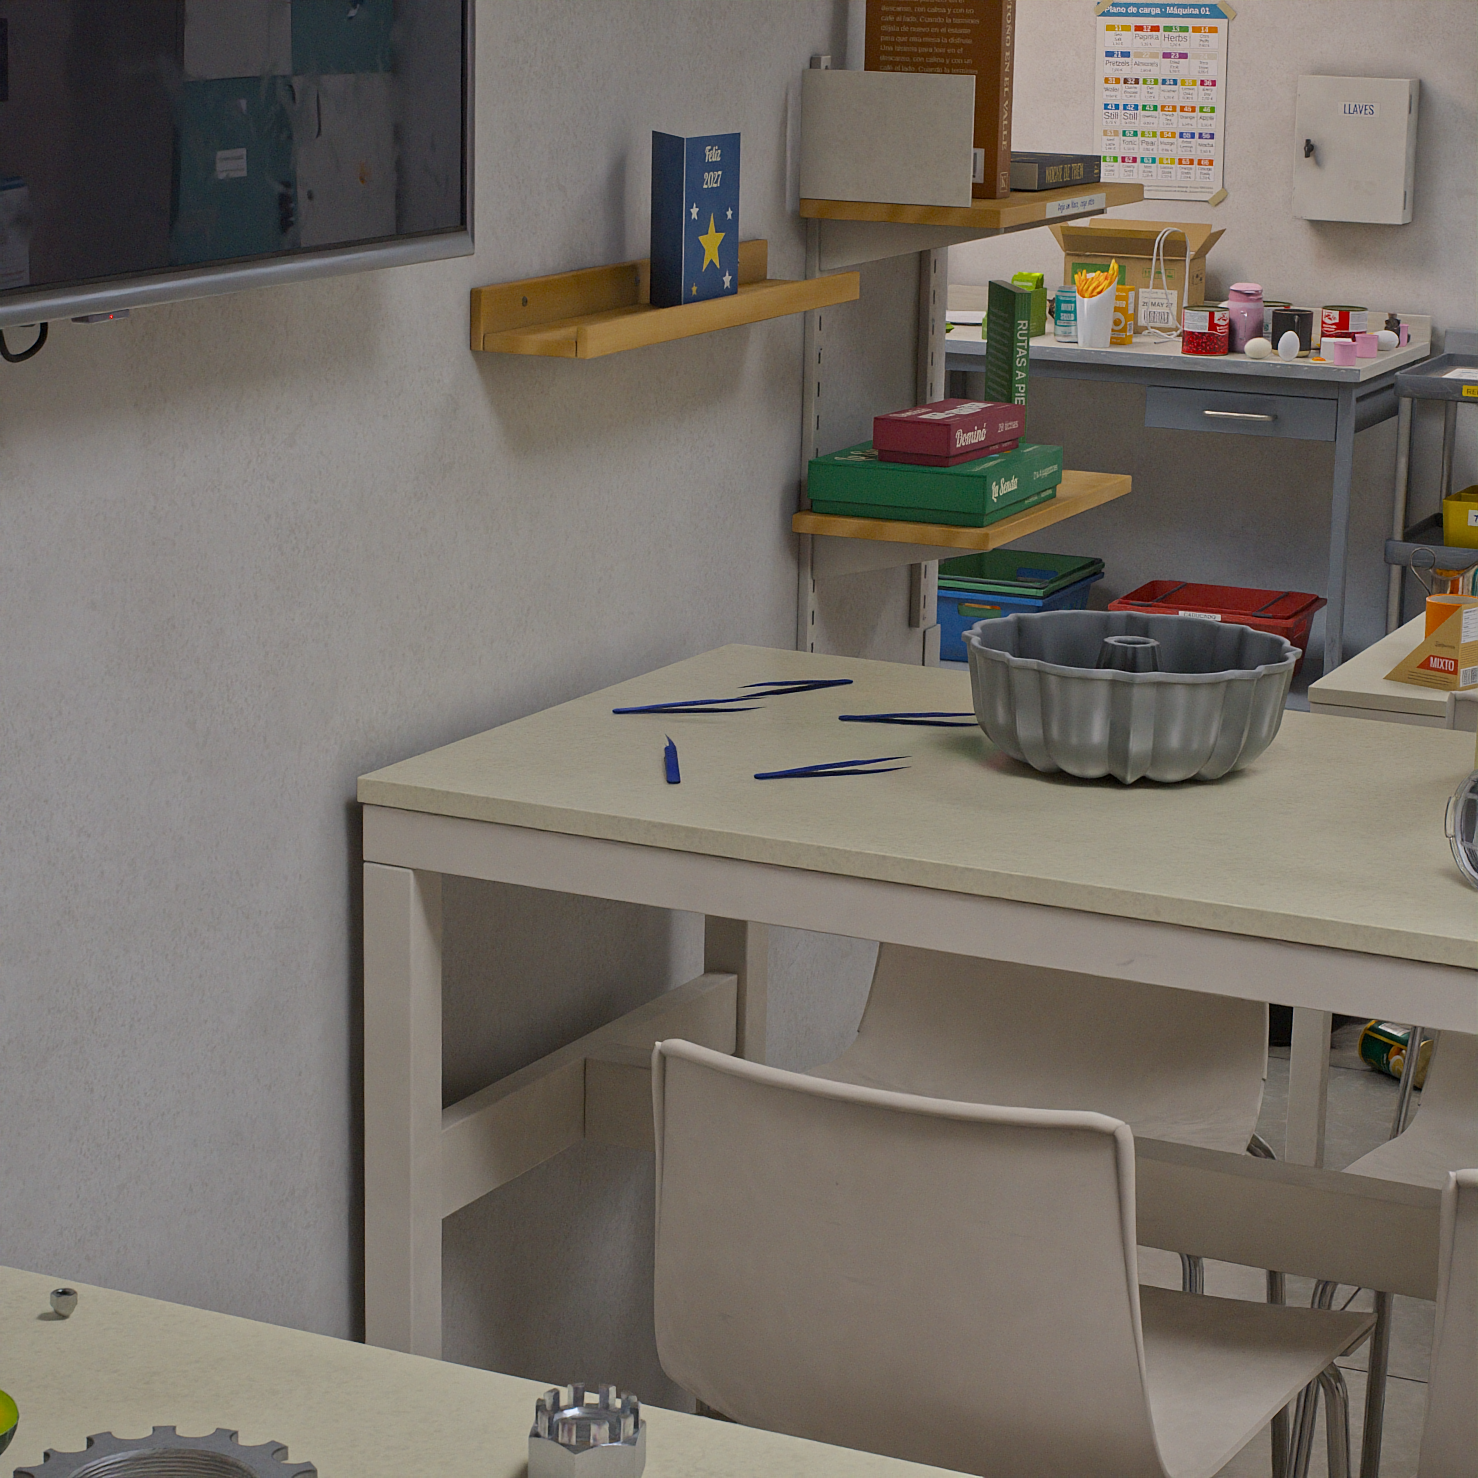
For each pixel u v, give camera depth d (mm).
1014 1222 2400
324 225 2475
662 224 3093
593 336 2865
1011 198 3474
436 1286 2885
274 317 2631
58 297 2199
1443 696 4958
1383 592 7928
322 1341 1686
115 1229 2572
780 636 3531
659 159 3093
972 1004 3462
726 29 3269
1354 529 7928
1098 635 2975
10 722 2390
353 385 2743
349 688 2788
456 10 2606
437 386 2861
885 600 3768
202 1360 1661
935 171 3361
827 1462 1565
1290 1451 2994
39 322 2186
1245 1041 3359
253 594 2647
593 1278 3304
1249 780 2827
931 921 2580
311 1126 2808
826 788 2773
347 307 2723
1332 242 7826
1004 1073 3428
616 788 2760
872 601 3736
